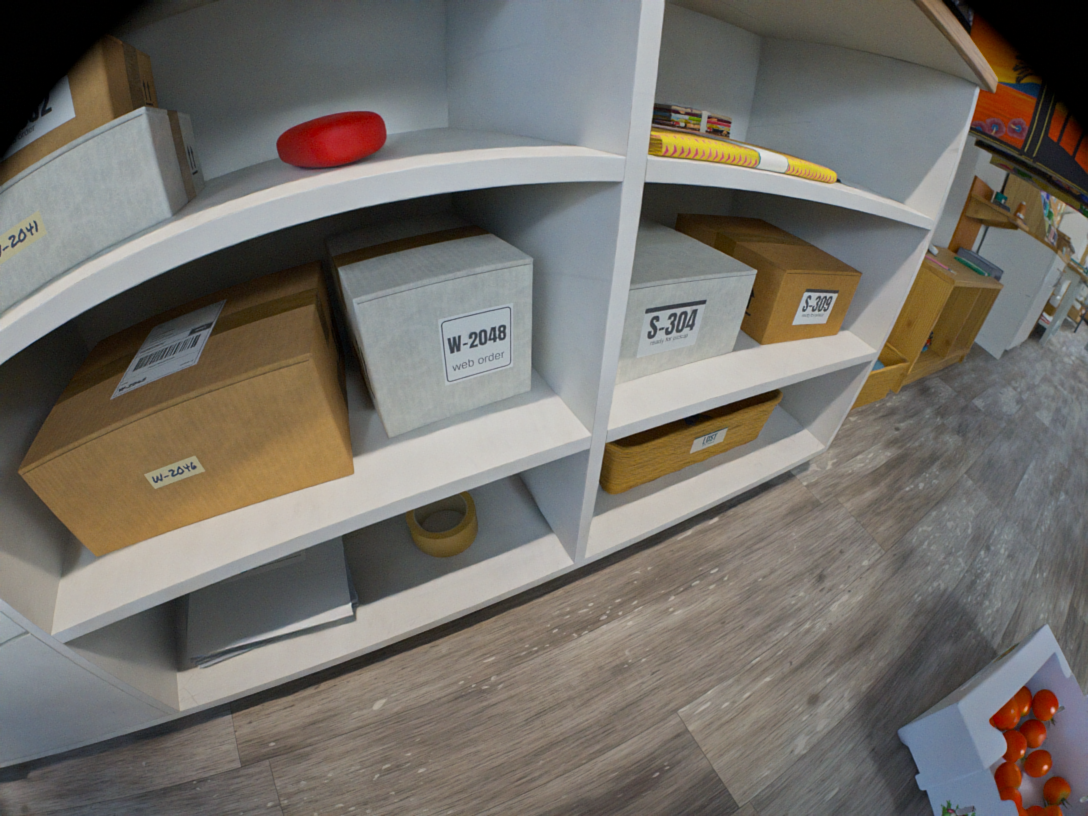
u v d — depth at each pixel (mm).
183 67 254
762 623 708
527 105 319
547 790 534
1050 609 689
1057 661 453
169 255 165
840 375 757
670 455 716
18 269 139
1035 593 724
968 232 1350
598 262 335
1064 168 438
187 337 335
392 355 379
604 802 524
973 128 623
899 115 403
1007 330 1566
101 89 111
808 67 481
